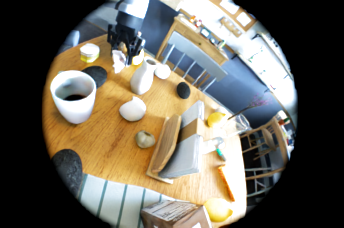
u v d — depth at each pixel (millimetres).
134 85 315
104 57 363
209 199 256
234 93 1955
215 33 1410
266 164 1921
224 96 2053
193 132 210
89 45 311
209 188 303
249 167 1729
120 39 321
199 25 1393
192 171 171
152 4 1326
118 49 402
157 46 1734
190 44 619
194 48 632
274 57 1361
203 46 1292
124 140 258
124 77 362
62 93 189
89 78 189
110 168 213
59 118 206
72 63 286
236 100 2041
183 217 121
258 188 1572
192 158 171
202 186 296
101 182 191
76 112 175
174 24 1197
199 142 195
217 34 1411
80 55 295
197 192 279
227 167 365
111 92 308
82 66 299
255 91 1813
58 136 190
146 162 257
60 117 208
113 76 341
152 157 261
